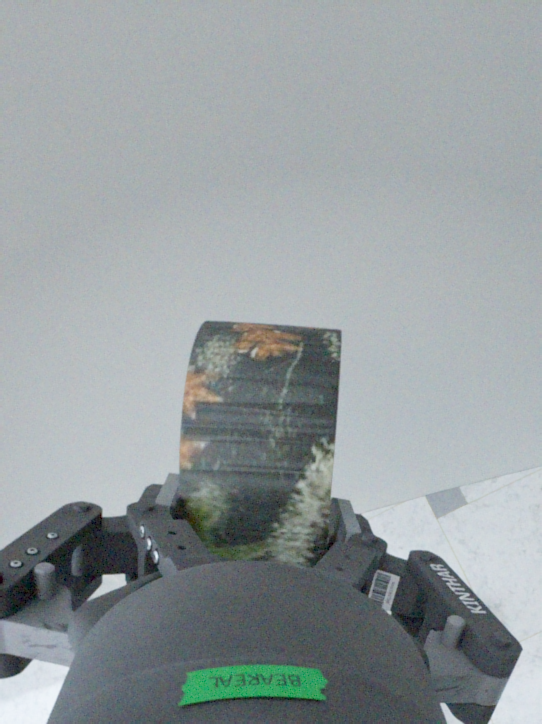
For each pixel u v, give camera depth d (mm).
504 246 290
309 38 196
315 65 203
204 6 186
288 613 84
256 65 201
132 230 255
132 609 90
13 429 374
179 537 144
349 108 218
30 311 287
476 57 208
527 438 480
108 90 202
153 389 366
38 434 385
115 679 75
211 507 185
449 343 362
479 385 407
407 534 558
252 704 66
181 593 88
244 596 86
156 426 403
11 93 200
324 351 179
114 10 184
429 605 169
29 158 219
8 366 320
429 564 177
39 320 294
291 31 194
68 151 218
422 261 296
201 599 85
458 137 233
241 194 246
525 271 308
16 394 344
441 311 334
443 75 212
